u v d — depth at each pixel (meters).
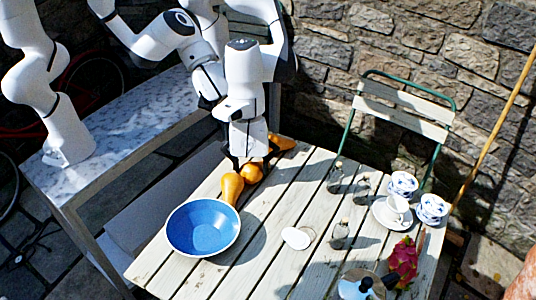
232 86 0.641
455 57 0.933
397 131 1.447
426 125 0.980
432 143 1.348
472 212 1.445
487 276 1.364
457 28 0.837
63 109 0.846
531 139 0.927
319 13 1.183
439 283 1.398
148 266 0.812
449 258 1.448
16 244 1.937
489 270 1.376
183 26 0.627
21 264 1.831
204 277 0.774
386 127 1.476
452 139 1.241
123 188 1.994
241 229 0.822
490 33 0.751
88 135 0.996
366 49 1.200
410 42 1.022
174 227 0.811
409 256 0.630
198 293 0.757
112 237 1.545
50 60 0.715
